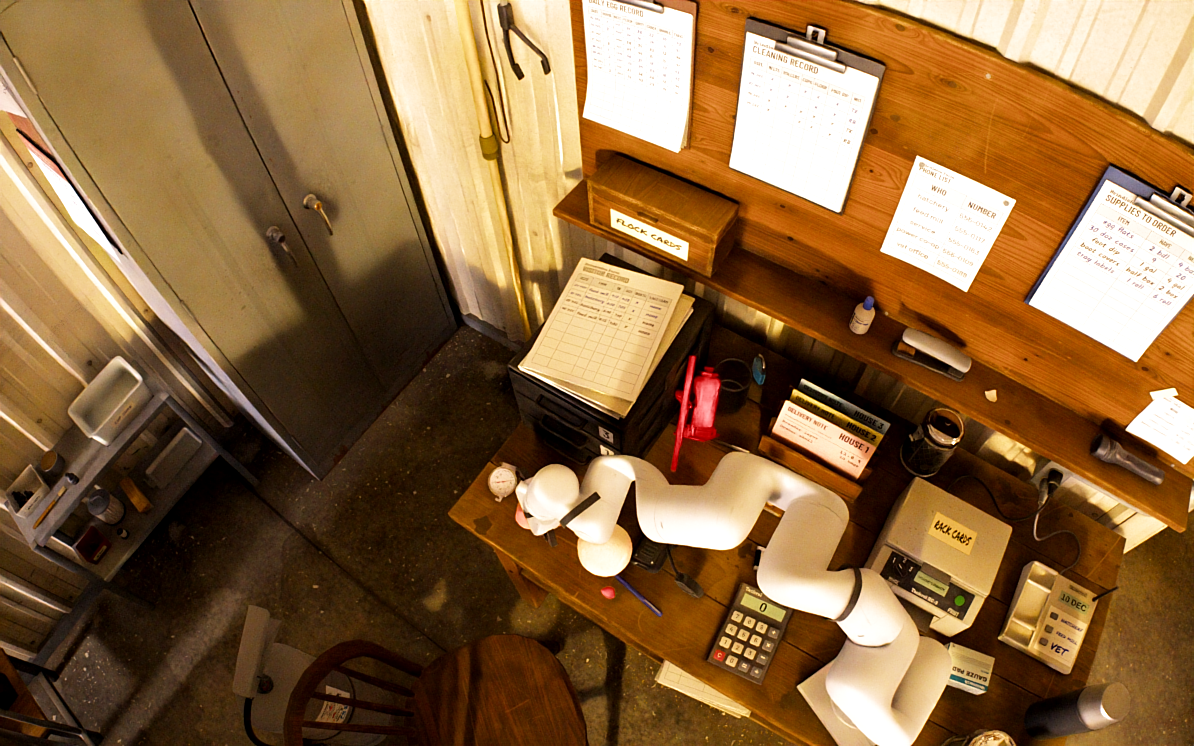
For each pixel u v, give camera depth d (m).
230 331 1.648
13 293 1.429
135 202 1.252
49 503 1.582
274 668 1.352
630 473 1.091
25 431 1.592
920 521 1.193
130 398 1.681
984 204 0.984
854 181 1.116
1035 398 1.176
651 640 1.241
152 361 1.942
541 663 1.520
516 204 1.852
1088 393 1.102
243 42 1.292
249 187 1.500
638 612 1.272
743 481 0.904
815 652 1.207
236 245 1.545
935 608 1.133
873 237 1.179
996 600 1.227
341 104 1.619
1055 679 1.123
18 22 0.858
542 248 1.905
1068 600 1.169
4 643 1.713
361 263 1.972
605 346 1.272
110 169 1.166
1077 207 0.881
